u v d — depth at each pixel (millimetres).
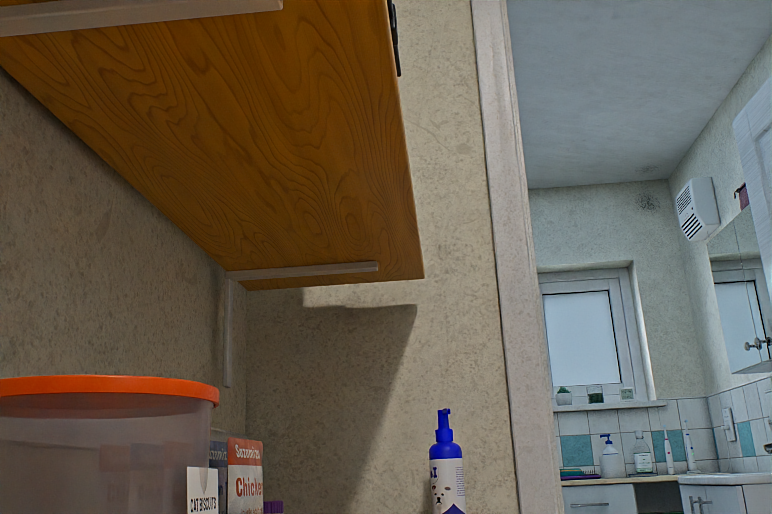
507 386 1225
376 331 1273
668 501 3468
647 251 3871
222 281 1173
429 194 1341
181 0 486
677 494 3473
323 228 963
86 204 733
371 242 1029
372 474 1202
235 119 668
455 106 1390
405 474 1198
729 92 3093
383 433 1220
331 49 568
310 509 1195
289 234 980
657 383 3665
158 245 914
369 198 869
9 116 609
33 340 621
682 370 3672
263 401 1255
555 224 3961
